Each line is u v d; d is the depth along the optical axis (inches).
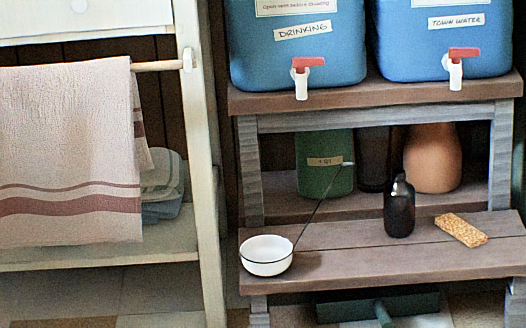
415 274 83.85
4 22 77.97
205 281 88.17
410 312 90.37
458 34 83.96
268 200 95.05
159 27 78.69
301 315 91.66
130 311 93.79
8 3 77.32
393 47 84.78
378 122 87.35
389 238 88.35
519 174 93.45
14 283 98.71
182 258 87.36
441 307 91.18
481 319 89.27
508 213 90.38
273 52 84.49
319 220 93.04
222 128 100.30
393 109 86.85
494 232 87.98
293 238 89.38
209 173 83.79
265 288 84.23
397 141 101.11
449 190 93.85
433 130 91.52
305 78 83.02
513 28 85.14
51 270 100.25
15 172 80.54
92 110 78.33
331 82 85.68
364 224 90.51
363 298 89.61
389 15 83.72
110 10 77.72
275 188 96.80
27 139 78.88
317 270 85.06
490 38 84.15
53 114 77.71
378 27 85.83
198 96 80.91
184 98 80.97
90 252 88.02
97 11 77.73
